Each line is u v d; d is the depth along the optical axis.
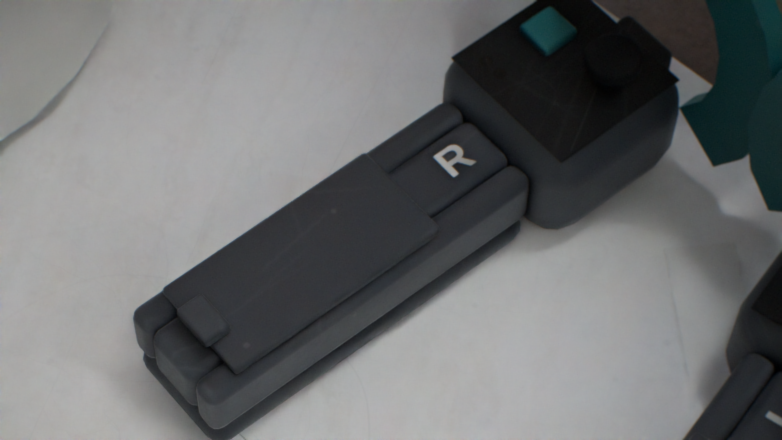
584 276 0.527
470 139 0.516
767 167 0.508
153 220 0.540
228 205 0.541
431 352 0.518
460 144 0.515
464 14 0.568
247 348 0.486
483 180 0.512
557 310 0.523
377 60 0.562
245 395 0.491
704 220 0.534
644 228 0.534
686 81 0.555
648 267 0.528
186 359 0.489
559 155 0.503
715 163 0.526
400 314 0.517
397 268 0.499
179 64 0.563
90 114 0.556
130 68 0.563
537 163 0.508
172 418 0.512
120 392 0.516
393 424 0.509
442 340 0.520
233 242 0.500
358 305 0.496
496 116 0.514
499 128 0.514
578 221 0.535
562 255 0.531
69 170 0.548
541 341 0.519
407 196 0.504
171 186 0.544
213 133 0.552
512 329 0.521
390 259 0.496
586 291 0.525
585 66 0.505
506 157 0.516
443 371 0.516
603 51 0.505
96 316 0.526
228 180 0.545
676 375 0.513
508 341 0.519
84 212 0.541
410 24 0.567
